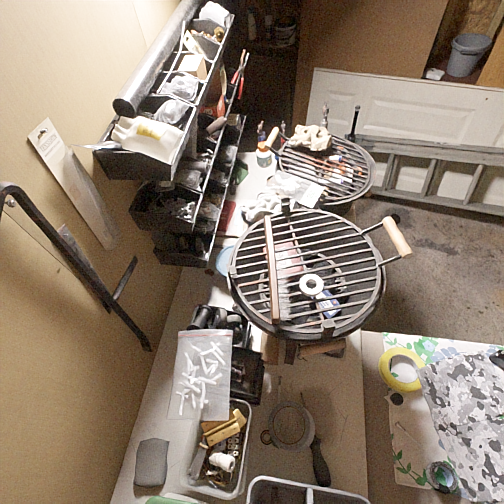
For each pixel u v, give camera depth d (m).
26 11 0.465
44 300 0.538
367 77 2.128
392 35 1.979
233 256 0.745
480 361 0.869
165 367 0.960
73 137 0.576
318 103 2.371
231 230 1.211
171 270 1.064
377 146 2.215
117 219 0.732
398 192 2.282
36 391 0.535
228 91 1.111
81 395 0.651
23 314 0.498
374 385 0.874
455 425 0.794
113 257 0.727
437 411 0.807
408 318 1.909
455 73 2.080
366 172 1.108
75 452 0.646
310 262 0.709
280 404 0.815
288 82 2.823
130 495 0.789
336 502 0.728
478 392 0.828
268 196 1.017
